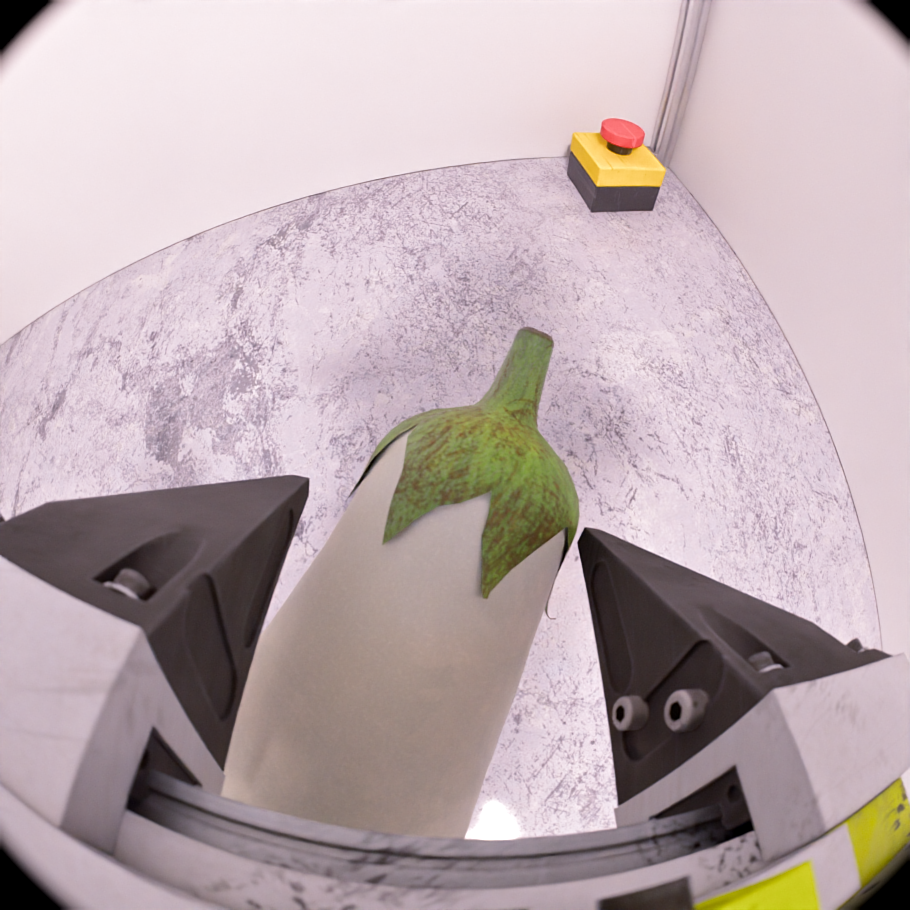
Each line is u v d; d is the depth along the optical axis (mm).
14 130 153
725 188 318
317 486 279
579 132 335
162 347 333
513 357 101
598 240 347
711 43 225
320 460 285
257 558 62
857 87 115
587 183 346
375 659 72
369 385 303
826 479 259
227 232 383
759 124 233
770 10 135
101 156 249
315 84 275
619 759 59
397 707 69
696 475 268
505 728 220
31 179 217
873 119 120
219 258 368
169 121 254
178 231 375
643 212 362
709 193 345
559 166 391
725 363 298
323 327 325
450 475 81
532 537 83
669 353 302
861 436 235
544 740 216
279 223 379
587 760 209
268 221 382
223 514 61
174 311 348
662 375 296
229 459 289
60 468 296
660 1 209
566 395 293
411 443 87
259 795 59
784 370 294
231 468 286
